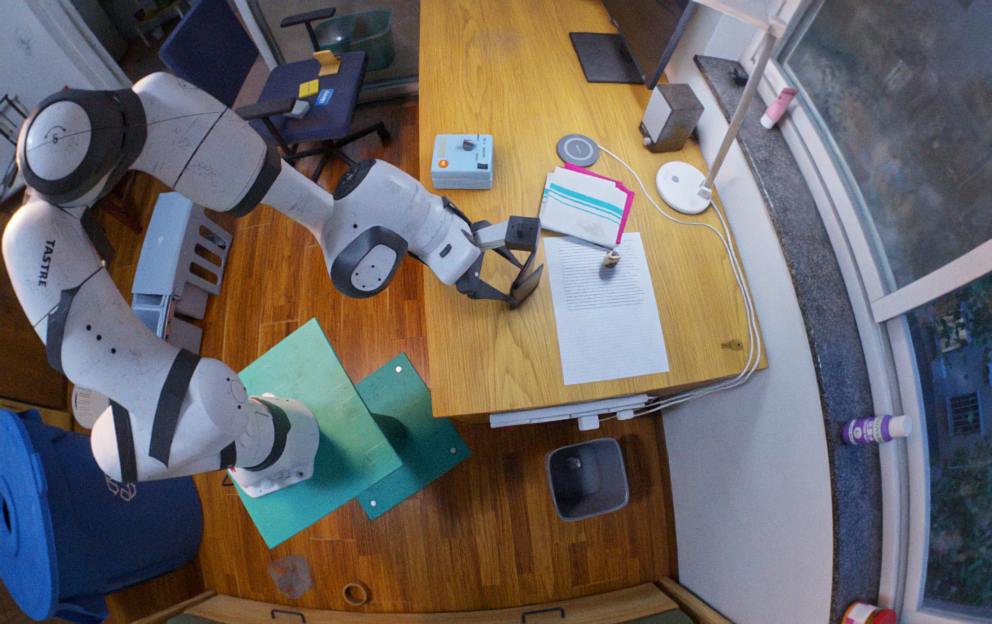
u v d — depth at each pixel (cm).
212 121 31.1
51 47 74.7
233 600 111.5
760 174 66.7
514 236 51.4
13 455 51.7
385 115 184.8
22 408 96.9
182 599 114.2
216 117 31.5
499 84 93.9
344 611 119.4
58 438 72.9
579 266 78.6
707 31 73.1
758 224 73.4
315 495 65.2
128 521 84.6
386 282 51.2
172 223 128.3
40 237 20.4
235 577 120.5
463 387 71.7
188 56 87.4
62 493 60.4
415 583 124.1
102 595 63.9
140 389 29.6
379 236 47.5
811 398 60.7
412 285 157.5
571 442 140.0
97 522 70.6
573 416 82.4
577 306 76.2
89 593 58.6
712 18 69.4
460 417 85.5
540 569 126.2
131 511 87.9
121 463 29.7
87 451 82.7
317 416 69.6
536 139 88.2
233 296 156.3
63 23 73.1
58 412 122.3
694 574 105.8
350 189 44.3
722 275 78.4
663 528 129.7
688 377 72.1
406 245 50.8
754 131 70.2
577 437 140.5
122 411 31.0
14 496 48.0
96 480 78.4
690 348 73.8
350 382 71.6
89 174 20.9
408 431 139.8
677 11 60.1
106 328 27.3
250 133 35.7
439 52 98.3
